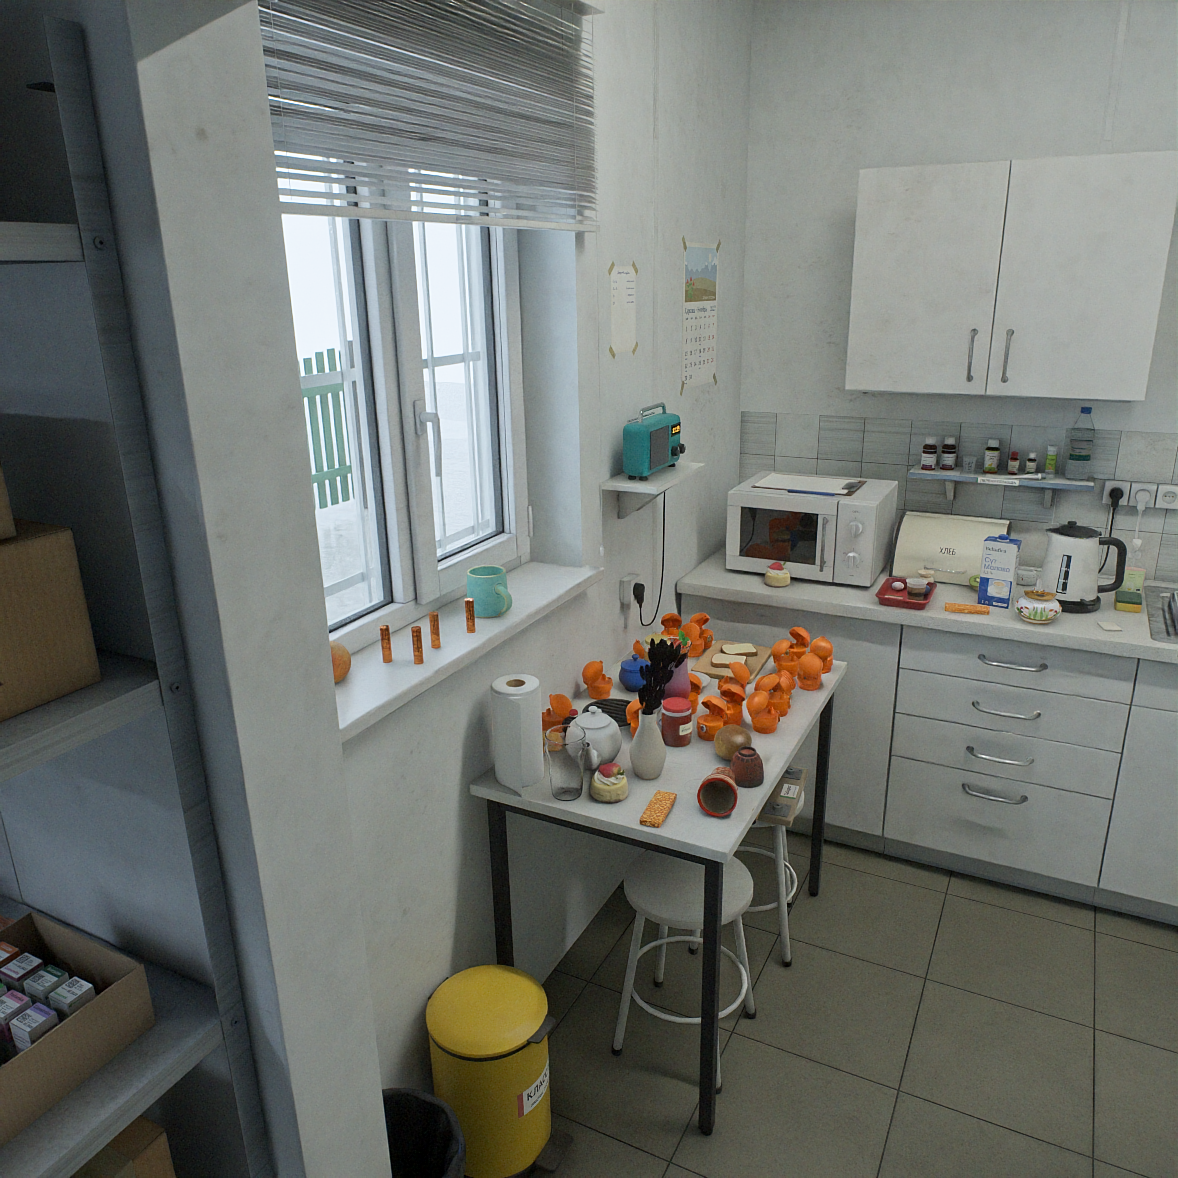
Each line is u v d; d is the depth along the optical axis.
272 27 1.252
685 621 3.028
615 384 2.416
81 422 0.942
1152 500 2.795
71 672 0.912
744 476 3.394
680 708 2.130
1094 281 2.475
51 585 0.882
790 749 2.141
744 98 2.976
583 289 2.199
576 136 2.011
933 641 2.679
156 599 0.928
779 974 2.507
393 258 1.795
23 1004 1.005
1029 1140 2.014
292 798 1.053
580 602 2.399
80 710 0.879
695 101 2.636
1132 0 2.503
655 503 2.750
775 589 2.873
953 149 2.797
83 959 1.106
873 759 2.869
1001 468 2.992
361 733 1.681
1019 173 2.481
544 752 2.135
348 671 1.724
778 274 3.136
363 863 1.735
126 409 0.871
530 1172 1.954
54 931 1.119
